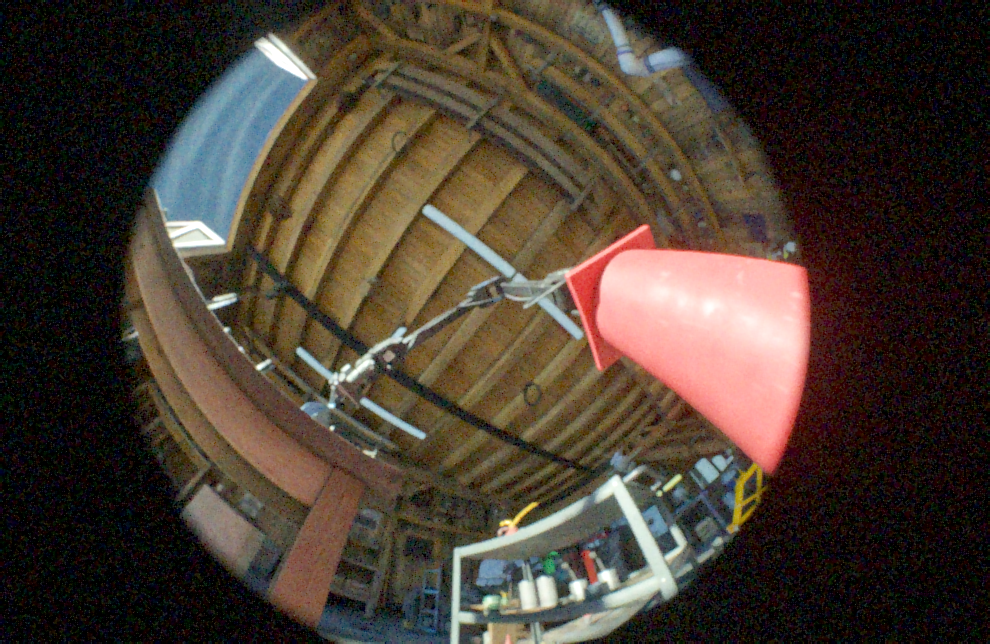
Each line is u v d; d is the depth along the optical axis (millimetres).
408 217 2605
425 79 1624
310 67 1062
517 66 1376
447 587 1805
